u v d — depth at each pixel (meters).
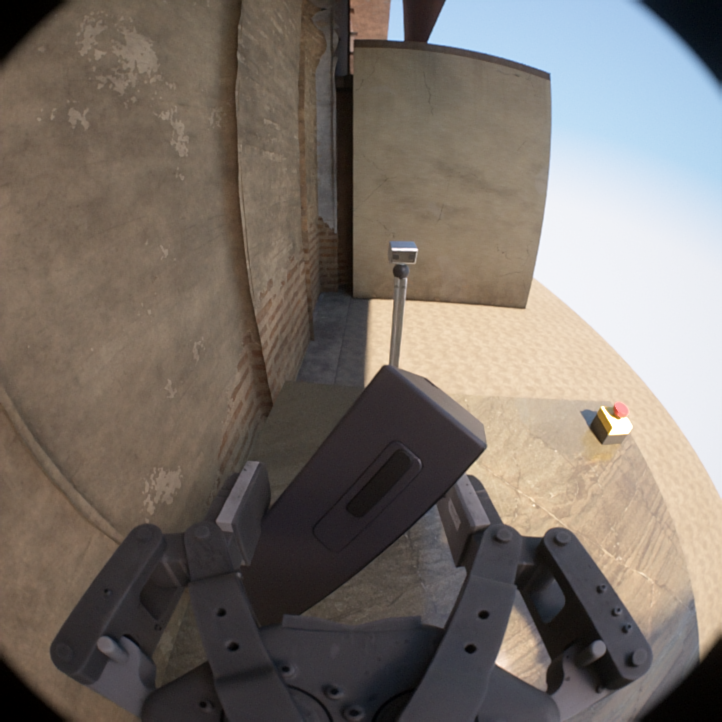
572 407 0.593
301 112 1.421
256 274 1.177
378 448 0.087
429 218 2.538
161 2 0.238
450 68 1.693
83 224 0.379
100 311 0.470
